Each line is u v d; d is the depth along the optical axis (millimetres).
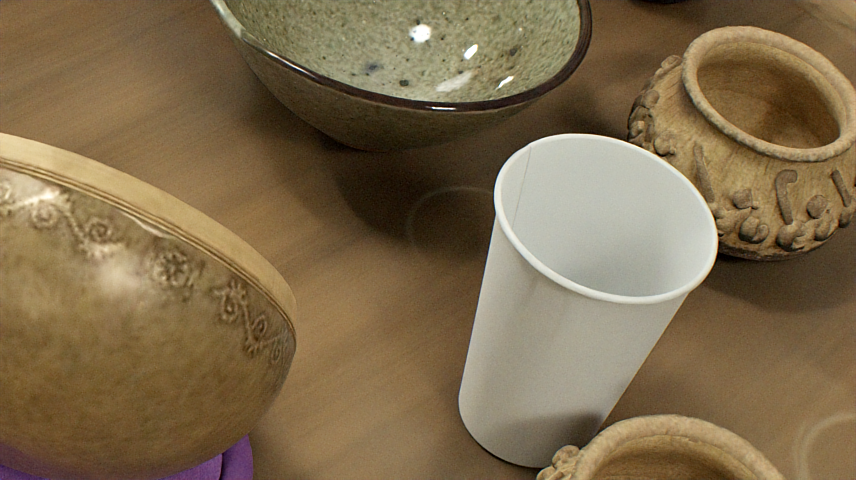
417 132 603
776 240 599
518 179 534
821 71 622
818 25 749
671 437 496
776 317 618
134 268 442
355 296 610
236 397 466
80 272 440
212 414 465
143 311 443
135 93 676
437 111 583
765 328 614
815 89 629
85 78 680
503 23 664
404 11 686
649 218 540
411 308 608
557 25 639
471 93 652
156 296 443
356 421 571
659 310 496
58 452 469
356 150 663
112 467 475
